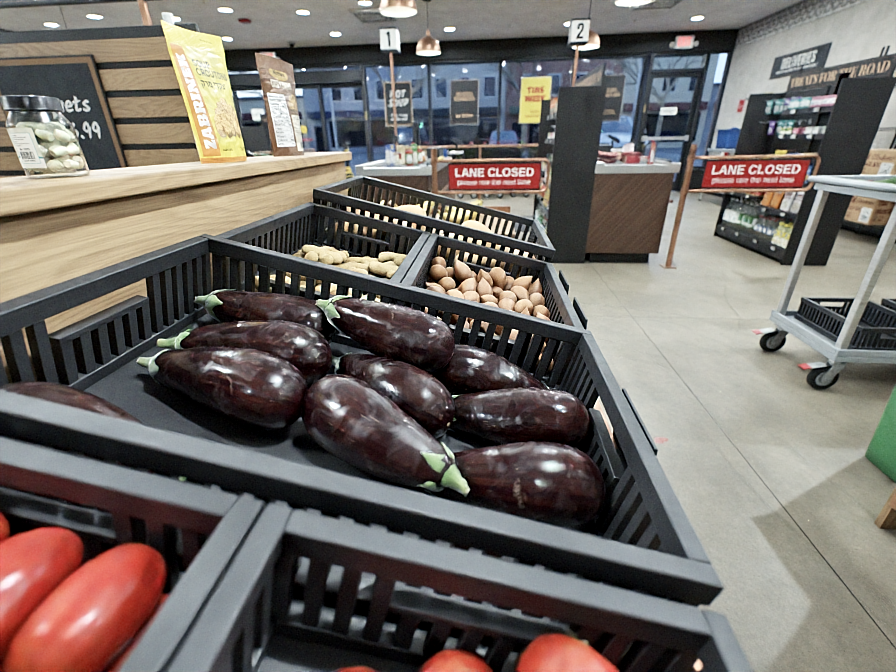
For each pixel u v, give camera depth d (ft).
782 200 12.781
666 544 1.025
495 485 1.307
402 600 0.899
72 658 0.661
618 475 1.380
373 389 1.460
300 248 3.185
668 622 0.823
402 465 1.278
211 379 1.407
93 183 1.552
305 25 21.831
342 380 1.457
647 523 1.161
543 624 0.922
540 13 20.489
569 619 0.841
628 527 1.214
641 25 23.105
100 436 0.873
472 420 1.664
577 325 2.183
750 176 11.220
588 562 0.893
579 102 11.139
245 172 2.520
